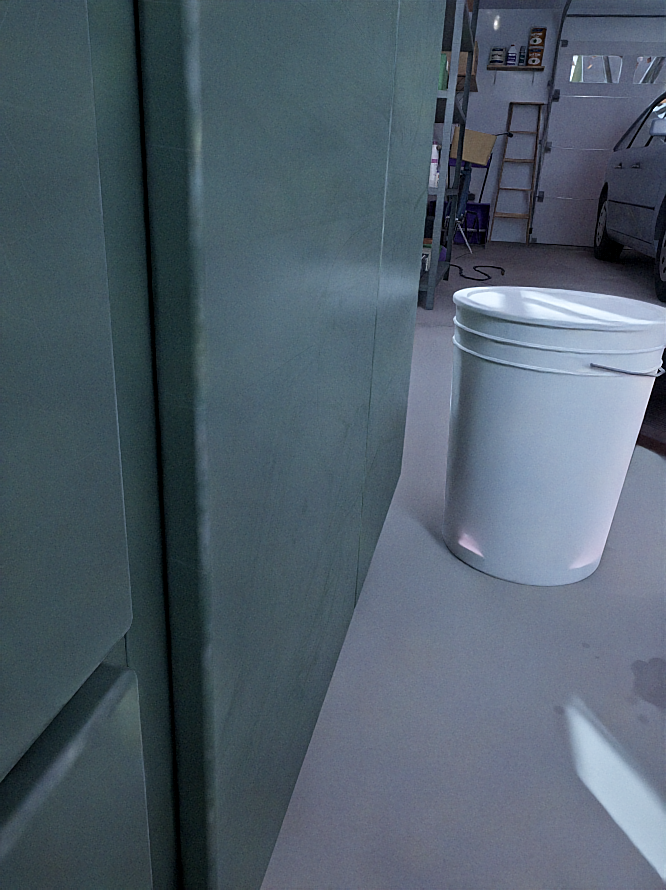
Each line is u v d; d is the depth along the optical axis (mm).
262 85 245
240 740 330
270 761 402
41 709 157
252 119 239
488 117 7679
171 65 193
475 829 617
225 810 320
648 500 1313
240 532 287
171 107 197
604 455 923
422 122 733
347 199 410
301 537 406
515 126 7649
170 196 206
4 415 131
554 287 4280
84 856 187
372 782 660
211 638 269
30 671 150
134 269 213
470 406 968
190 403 230
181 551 253
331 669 595
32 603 148
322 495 453
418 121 698
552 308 946
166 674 281
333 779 661
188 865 318
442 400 1867
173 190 205
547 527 962
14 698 146
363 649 849
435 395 1908
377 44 439
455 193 3926
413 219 767
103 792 193
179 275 215
